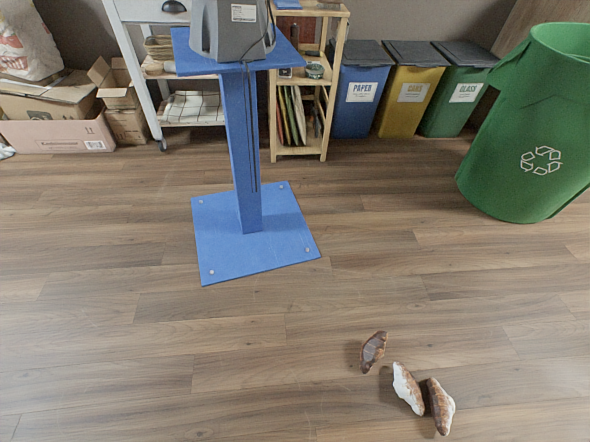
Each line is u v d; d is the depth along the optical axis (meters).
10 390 0.973
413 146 1.985
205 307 1.185
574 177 1.289
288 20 1.698
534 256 1.429
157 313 1.159
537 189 1.372
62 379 0.998
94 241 1.366
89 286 1.220
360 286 1.279
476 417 0.982
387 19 1.798
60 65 1.630
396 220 1.539
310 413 0.966
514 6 1.813
